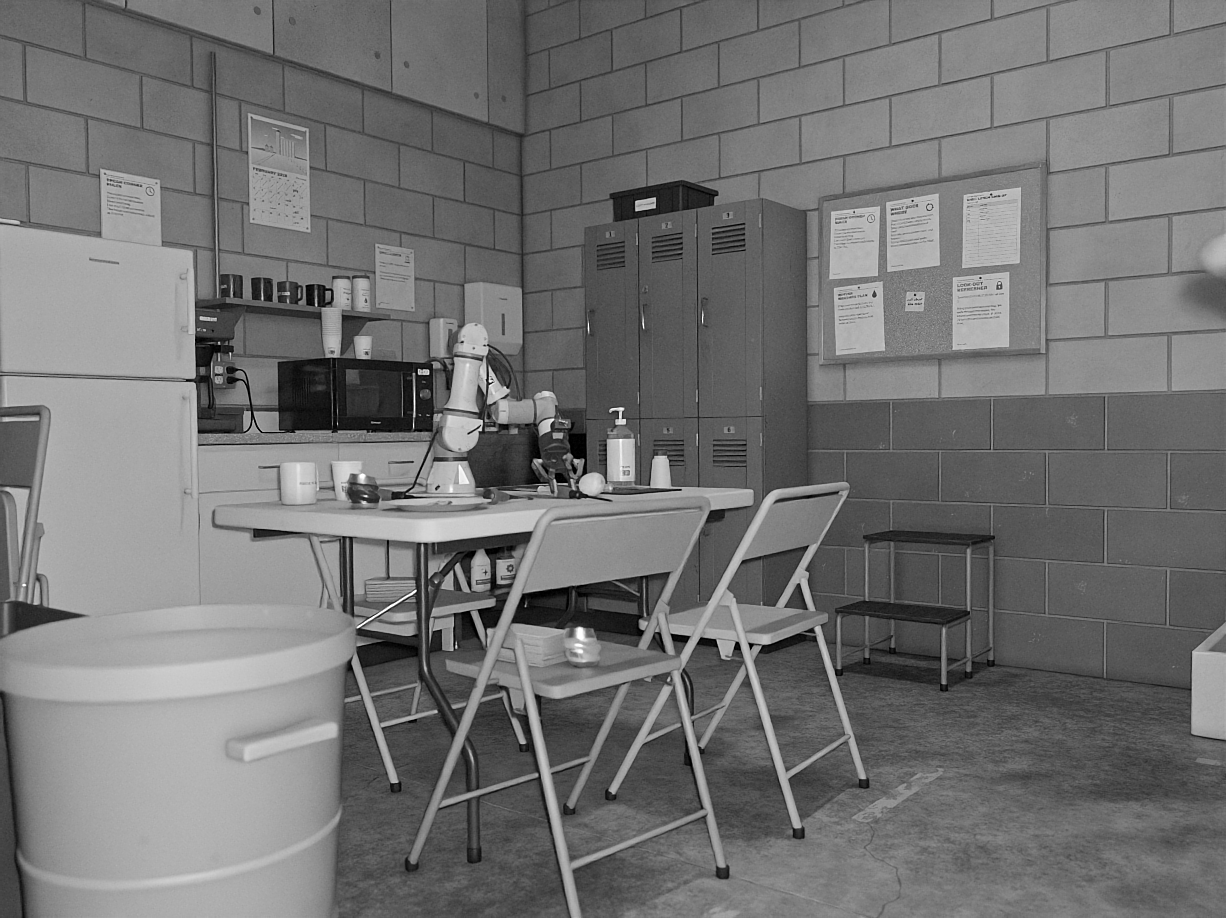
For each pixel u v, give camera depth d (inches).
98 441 123.29
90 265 122.33
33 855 53.17
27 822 53.27
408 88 190.27
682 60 190.43
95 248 122.76
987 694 140.87
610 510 76.62
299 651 54.60
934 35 161.85
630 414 181.08
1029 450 154.90
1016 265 154.57
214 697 51.76
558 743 120.35
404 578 115.51
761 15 180.17
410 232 192.91
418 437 164.12
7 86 138.84
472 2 202.44
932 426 163.65
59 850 52.01
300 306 164.51
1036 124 152.71
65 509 120.44
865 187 169.39
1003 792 102.76
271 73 169.82
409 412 168.34
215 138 161.20
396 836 92.90
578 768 111.30
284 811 55.07
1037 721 127.63
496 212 210.28
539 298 213.71
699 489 115.74
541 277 213.16
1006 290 155.55
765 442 166.05
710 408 170.93
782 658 164.38
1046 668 154.14
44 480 118.59
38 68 141.84
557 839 73.95
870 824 94.72
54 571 119.56
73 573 121.22
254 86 167.44
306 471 95.43
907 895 80.19
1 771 67.61
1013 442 156.06
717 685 147.23
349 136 182.04
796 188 176.99
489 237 208.79
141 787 51.21
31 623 79.06
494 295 202.89
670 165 192.73
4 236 115.01
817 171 174.50
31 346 117.34
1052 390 152.46
